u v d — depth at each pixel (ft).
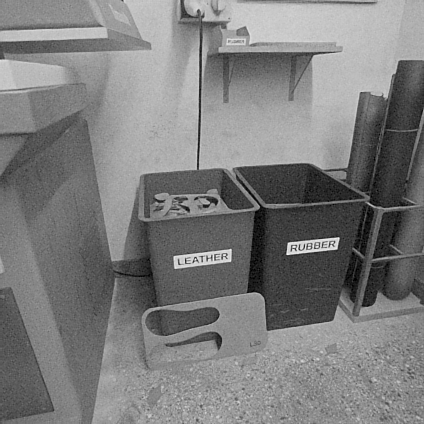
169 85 4.185
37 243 2.105
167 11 3.838
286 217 3.332
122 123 4.269
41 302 2.180
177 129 4.438
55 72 2.095
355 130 3.942
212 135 4.565
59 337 2.361
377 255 3.913
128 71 4.026
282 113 4.623
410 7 4.224
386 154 3.473
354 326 4.110
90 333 3.237
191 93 4.278
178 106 4.315
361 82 4.652
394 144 3.378
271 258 3.542
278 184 4.810
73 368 2.597
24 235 1.970
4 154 1.573
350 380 3.389
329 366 3.557
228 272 3.510
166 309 3.563
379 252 3.892
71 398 2.602
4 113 1.443
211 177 4.580
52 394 2.545
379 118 3.766
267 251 3.516
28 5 2.241
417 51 4.175
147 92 4.170
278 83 4.437
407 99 3.168
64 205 2.772
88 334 3.157
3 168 1.602
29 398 2.491
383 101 3.689
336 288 3.926
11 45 2.504
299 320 4.070
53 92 1.807
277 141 4.786
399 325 4.110
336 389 3.296
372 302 4.225
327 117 4.777
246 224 3.279
